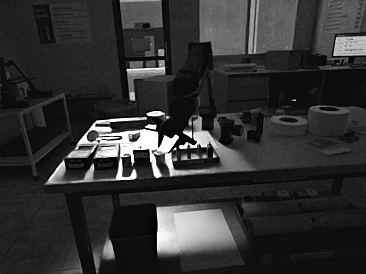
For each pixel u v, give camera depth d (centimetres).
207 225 141.2
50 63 413.1
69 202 85.8
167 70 431.5
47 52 407.0
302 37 426.5
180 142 80.8
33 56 407.6
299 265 114.4
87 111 445.1
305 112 138.7
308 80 286.5
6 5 369.8
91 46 408.4
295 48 434.2
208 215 149.4
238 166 84.9
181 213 152.1
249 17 412.5
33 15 387.2
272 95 275.9
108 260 121.2
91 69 420.8
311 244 125.1
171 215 151.3
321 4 399.5
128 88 437.5
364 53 289.9
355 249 115.7
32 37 397.8
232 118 138.8
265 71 260.3
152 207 123.2
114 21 398.0
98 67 420.5
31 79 325.4
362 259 116.1
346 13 347.2
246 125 126.2
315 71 253.8
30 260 150.6
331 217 130.6
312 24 420.3
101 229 173.9
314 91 271.7
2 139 266.3
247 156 92.1
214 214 150.1
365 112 139.9
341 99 300.2
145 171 84.1
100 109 237.9
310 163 85.0
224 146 101.8
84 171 85.8
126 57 419.5
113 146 95.1
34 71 415.7
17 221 185.5
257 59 434.1
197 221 144.7
